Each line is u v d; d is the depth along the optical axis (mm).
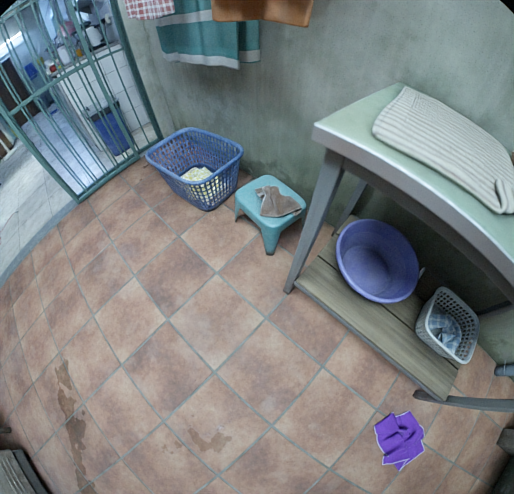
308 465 535
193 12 414
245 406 652
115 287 875
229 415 636
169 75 942
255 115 815
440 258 636
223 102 873
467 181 160
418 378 496
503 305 444
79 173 1340
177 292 862
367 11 259
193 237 991
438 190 163
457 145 203
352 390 662
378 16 255
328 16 326
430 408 583
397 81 366
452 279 639
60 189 1269
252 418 631
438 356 519
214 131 1110
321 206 338
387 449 527
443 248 601
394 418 572
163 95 1144
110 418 601
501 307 450
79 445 517
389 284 638
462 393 585
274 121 774
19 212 1204
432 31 204
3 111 414
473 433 474
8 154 1971
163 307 831
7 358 653
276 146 880
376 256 696
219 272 902
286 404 652
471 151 197
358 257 696
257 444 583
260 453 566
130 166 1303
